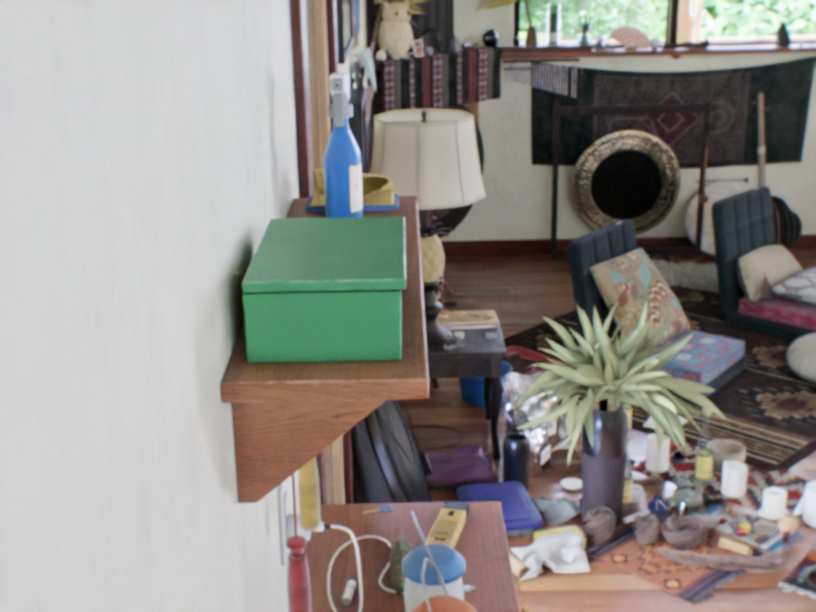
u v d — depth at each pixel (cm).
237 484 120.3
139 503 77.2
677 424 358.4
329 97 283.4
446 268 654.3
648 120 652.4
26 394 54.9
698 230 654.6
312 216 173.8
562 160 660.1
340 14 306.2
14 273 53.5
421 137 380.4
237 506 120.7
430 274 406.7
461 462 400.3
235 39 125.6
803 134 656.0
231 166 120.8
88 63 66.8
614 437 357.5
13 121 53.8
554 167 643.2
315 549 190.6
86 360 65.1
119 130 73.7
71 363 62.2
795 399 463.6
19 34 54.9
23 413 54.4
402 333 122.8
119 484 72.0
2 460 51.5
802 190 667.3
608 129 637.9
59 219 60.6
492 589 178.1
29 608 54.9
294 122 191.4
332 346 114.5
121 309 73.3
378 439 331.5
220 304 112.0
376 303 113.2
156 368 83.1
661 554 352.9
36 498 56.1
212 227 108.2
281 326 113.9
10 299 52.9
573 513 374.2
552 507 374.1
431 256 404.5
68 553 61.2
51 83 59.7
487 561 186.0
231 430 117.5
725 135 656.2
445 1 629.6
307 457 119.3
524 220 672.4
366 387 110.5
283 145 173.2
